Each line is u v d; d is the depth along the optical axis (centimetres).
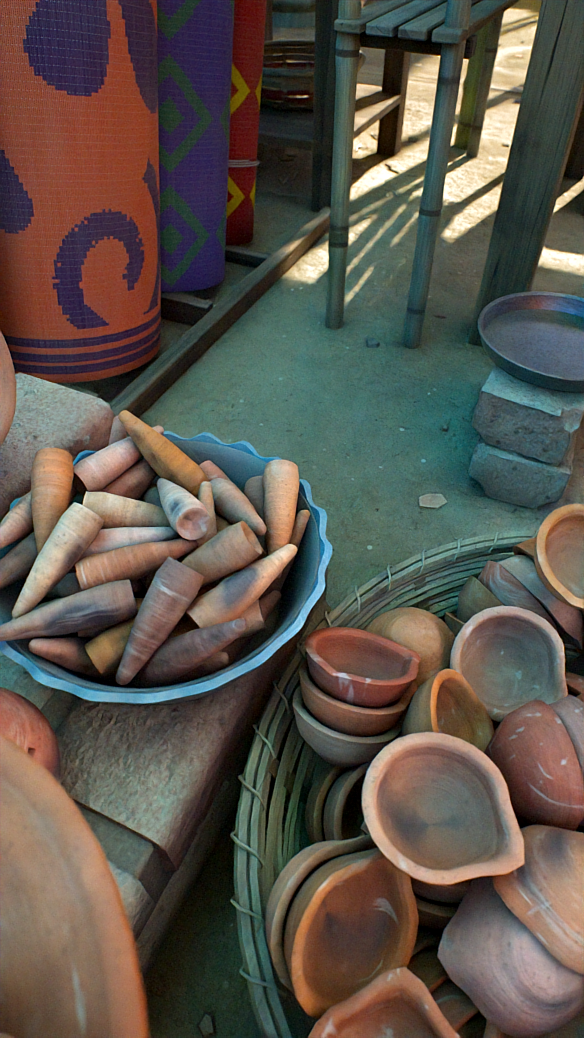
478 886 34.4
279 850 41.6
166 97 89.3
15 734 35.1
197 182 97.9
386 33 72.8
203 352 100.0
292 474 45.9
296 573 47.5
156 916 43.0
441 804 35.6
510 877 31.9
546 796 35.1
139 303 87.3
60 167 71.3
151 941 42.8
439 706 42.5
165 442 47.6
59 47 65.2
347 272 119.1
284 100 137.2
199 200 99.6
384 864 34.3
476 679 46.3
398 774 35.5
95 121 70.7
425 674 44.9
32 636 38.7
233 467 52.2
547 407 68.4
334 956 34.1
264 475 46.4
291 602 46.1
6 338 82.0
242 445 51.6
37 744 35.9
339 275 98.6
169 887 44.0
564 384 68.9
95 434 55.3
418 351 101.3
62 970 18.5
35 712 37.6
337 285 99.8
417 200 142.8
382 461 83.7
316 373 97.0
